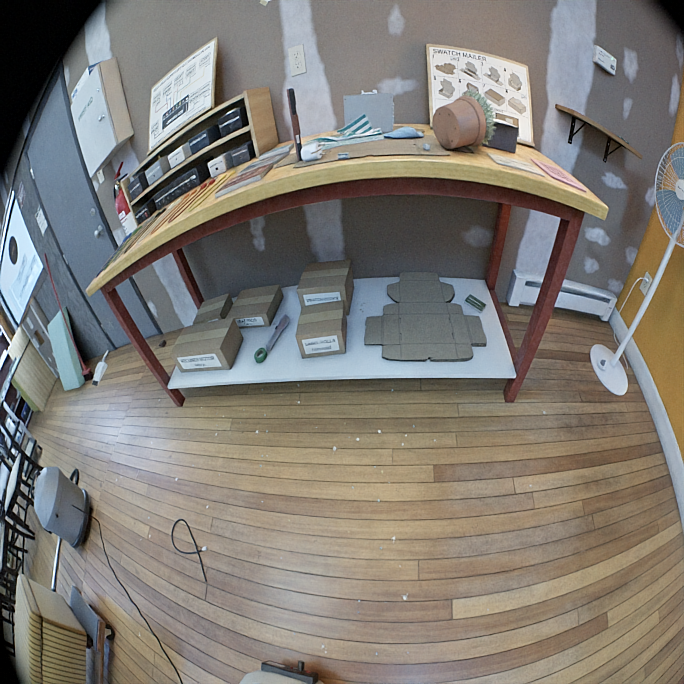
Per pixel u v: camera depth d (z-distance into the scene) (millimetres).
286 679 538
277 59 584
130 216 789
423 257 1288
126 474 1009
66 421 1288
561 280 646
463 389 1146
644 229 839
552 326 1331
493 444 1008
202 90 520
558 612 662
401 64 640
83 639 354
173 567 795
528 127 646
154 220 626
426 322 1113
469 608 728
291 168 496
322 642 702
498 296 1414
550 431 1010
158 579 758
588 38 315
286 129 818
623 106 452
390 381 1191
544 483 903
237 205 493
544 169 475
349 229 1190
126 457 1064
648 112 381
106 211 790
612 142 613
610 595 631
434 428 1062
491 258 1158
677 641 381
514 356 1038
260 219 1116
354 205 1101
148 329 1559
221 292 1413
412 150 482
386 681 635
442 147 509
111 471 1018
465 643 673
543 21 361
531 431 1019
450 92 635
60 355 1280
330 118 805
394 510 914
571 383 1126
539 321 770
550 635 629
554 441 985
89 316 1320
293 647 690
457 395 1133
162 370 1041
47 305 1016
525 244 1154
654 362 941
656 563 615
